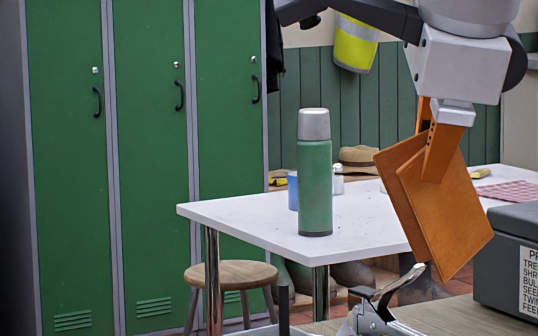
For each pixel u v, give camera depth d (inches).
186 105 175.14
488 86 35.97
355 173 201.65
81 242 170.36
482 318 67.32
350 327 61.59
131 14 169.30
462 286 208.12
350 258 113.96
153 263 176.03
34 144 165.24
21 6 161.83
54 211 167.87
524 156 219.65
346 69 204.34
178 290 178.52
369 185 143.85
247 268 150.46
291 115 204.32
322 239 118.28
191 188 177.29
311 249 114.52
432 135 37.07
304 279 197.80
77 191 169.06
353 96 209.58
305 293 198.02
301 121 118.00
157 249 176.03
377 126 212.73
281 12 35.78
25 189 166.90
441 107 36.13
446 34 35.69
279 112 203.16
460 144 221.79
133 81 170.79
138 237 174.36
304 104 205.22
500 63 35.64
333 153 209.22
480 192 137.24
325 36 205.33
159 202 175.18
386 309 60.30
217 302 135.65
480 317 67.50
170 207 176.11
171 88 173.66
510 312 67.07
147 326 176.93
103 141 169.88
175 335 179.73
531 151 217.92
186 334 152.04
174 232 176.95
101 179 170.50
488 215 68.12
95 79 168.10
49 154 166.43
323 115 117.63
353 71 204.28
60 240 168.85
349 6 35.96
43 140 165.76
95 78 168.08
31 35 163.00
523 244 65.60
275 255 196.54
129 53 169.94
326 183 118.60
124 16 168.86
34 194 166.20
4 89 170.45
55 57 164.98
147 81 171.78
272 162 203.81
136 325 176.08
